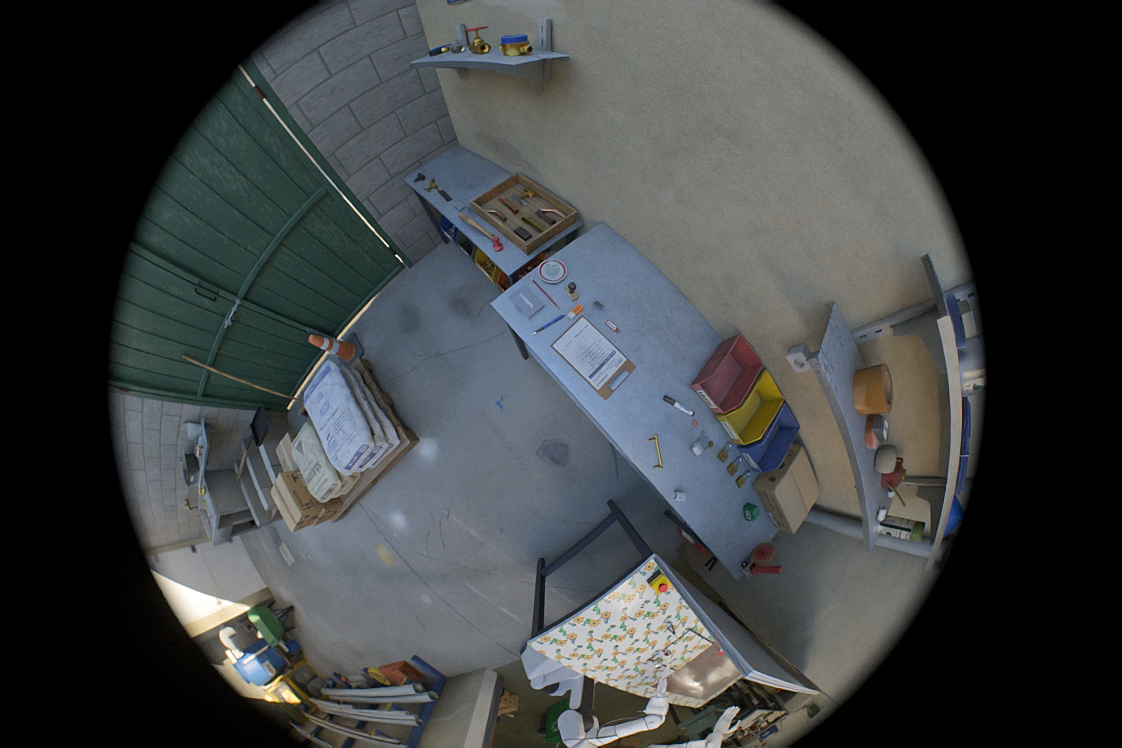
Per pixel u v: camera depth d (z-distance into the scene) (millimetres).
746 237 473
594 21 179
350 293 1533
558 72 400
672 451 777
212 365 694
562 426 1630
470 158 1112
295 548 1439
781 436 721
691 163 434
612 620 725
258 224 576
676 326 839
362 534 1505
